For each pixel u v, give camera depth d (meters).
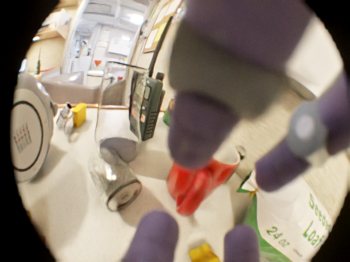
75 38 1.410
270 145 0.189
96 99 0.458
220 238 0.097
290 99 0.142
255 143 0.219
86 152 0.123
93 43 1.413
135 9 0.889
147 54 0.729
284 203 0.061
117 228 0.070
